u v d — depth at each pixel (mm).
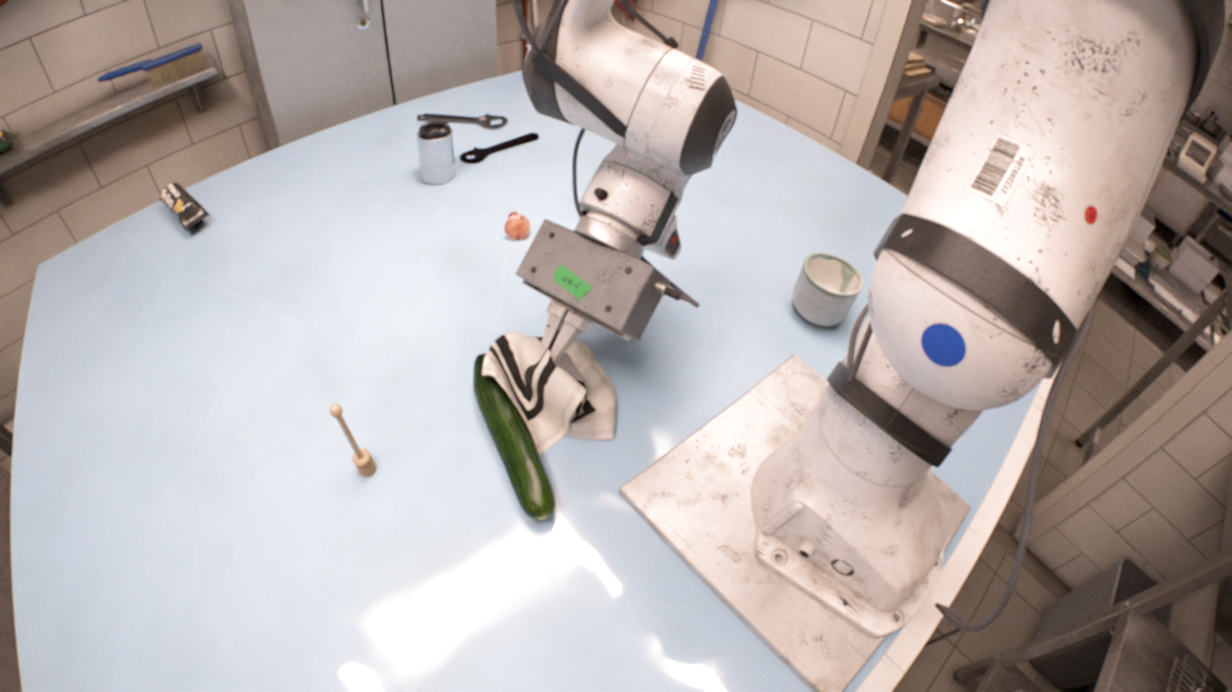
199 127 1152
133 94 904
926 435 315
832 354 664
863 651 409
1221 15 107
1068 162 162
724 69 1496
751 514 500
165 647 349
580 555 473
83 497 424
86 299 624
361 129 990
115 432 486
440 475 513
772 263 777
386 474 507
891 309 217
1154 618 614
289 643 381
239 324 619
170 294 645
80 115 846
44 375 520
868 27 1089
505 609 432
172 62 930
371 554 450
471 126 1005
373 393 570
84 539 394
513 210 814
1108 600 918
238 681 348
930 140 2765
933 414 312
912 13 1004
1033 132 169
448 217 793
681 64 379
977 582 1281
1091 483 1094
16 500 398
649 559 475
